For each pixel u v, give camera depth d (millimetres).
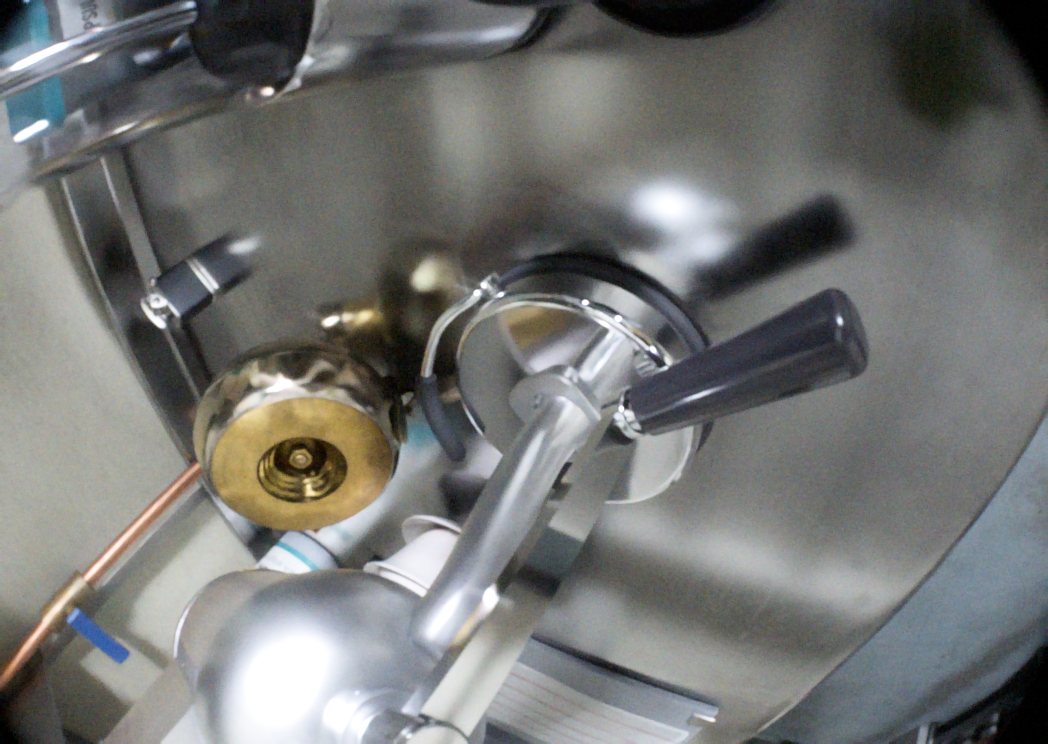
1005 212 108
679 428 165
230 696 102
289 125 240
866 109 120
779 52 125
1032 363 124
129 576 478
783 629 280
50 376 366
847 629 251
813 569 239
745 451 221
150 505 467
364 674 117
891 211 134
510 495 178
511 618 126
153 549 508
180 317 354
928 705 1562
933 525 184
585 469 158
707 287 188
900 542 199
